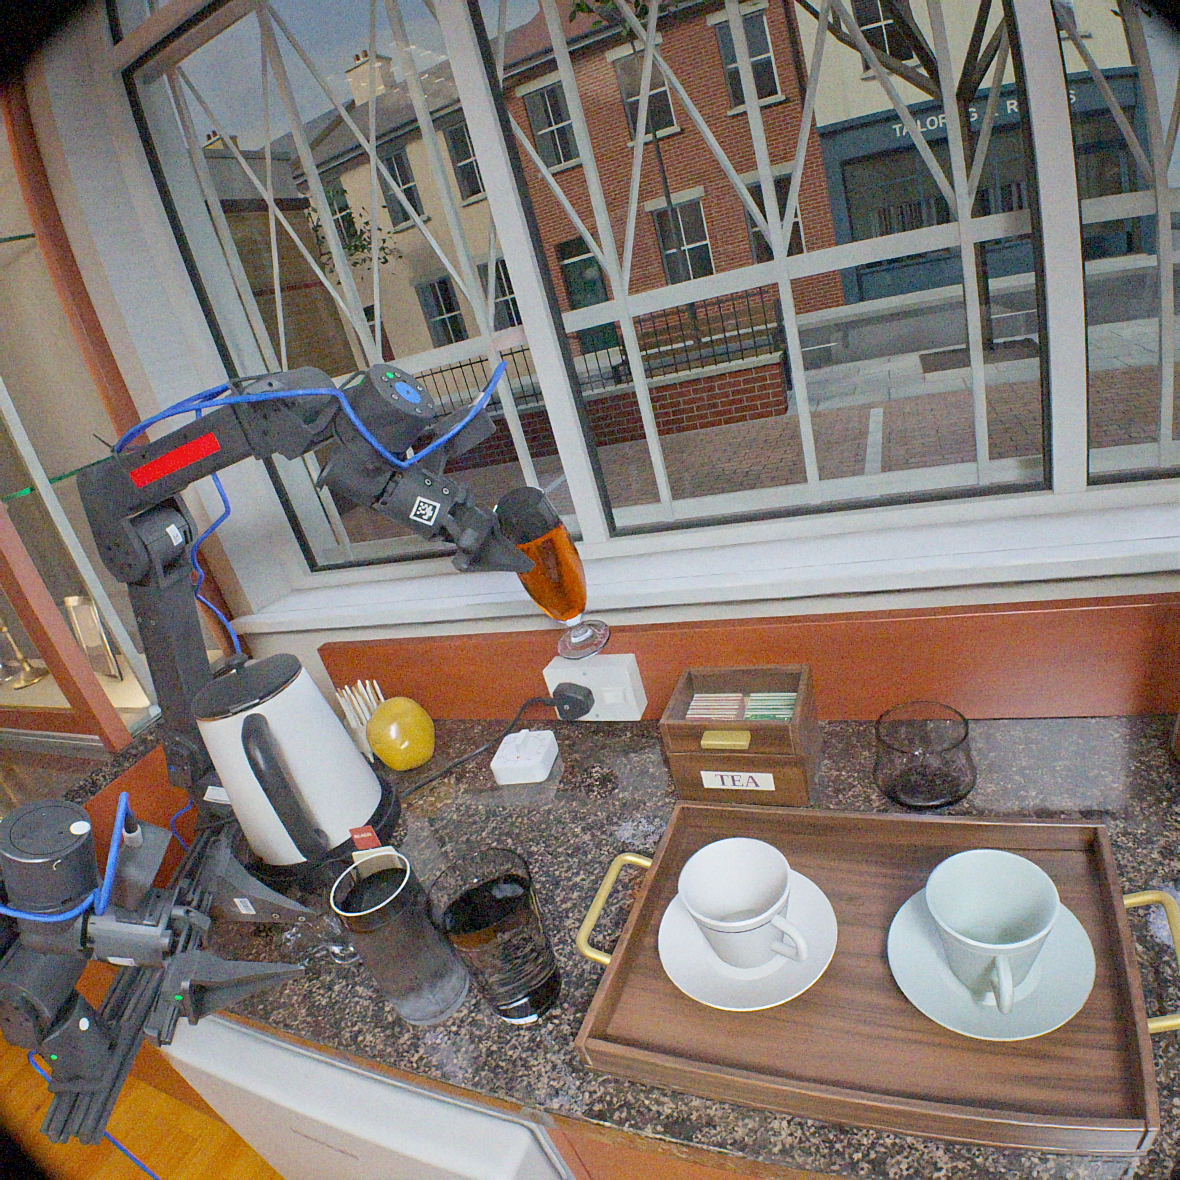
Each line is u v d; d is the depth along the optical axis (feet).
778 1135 1.327
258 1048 2.111
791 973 1.607
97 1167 3.963
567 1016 1.707
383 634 3.303
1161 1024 1.196
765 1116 1.369
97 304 2.959
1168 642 1.980
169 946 1.481
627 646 2.676
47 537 3.881
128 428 3.127
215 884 1.676
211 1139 4.143
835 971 1.615
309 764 2.316
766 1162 1.289
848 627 2.328
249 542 3.557
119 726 3.015
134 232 2.980
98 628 3.592
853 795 2.160
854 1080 1.369
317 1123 1.893
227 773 2.257
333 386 1.976
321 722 2.384
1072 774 1.984
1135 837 1.720
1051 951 1.470
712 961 1.711
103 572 3.822
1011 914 1.519
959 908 1.558
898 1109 1.217
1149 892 1.450
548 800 2.512
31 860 1.324
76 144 2.678
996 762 2.120
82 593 4.010
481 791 2.660
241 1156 4.005
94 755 3.033
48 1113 1.584
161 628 2.328
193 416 3.280
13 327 3.166
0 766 3.192
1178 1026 1.177
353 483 1.912
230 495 3.463
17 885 1.343
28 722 3.303
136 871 1.366
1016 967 1.354
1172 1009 1.298
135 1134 4.223
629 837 2.241
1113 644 2.045
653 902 1.906
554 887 2.123
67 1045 1.625
